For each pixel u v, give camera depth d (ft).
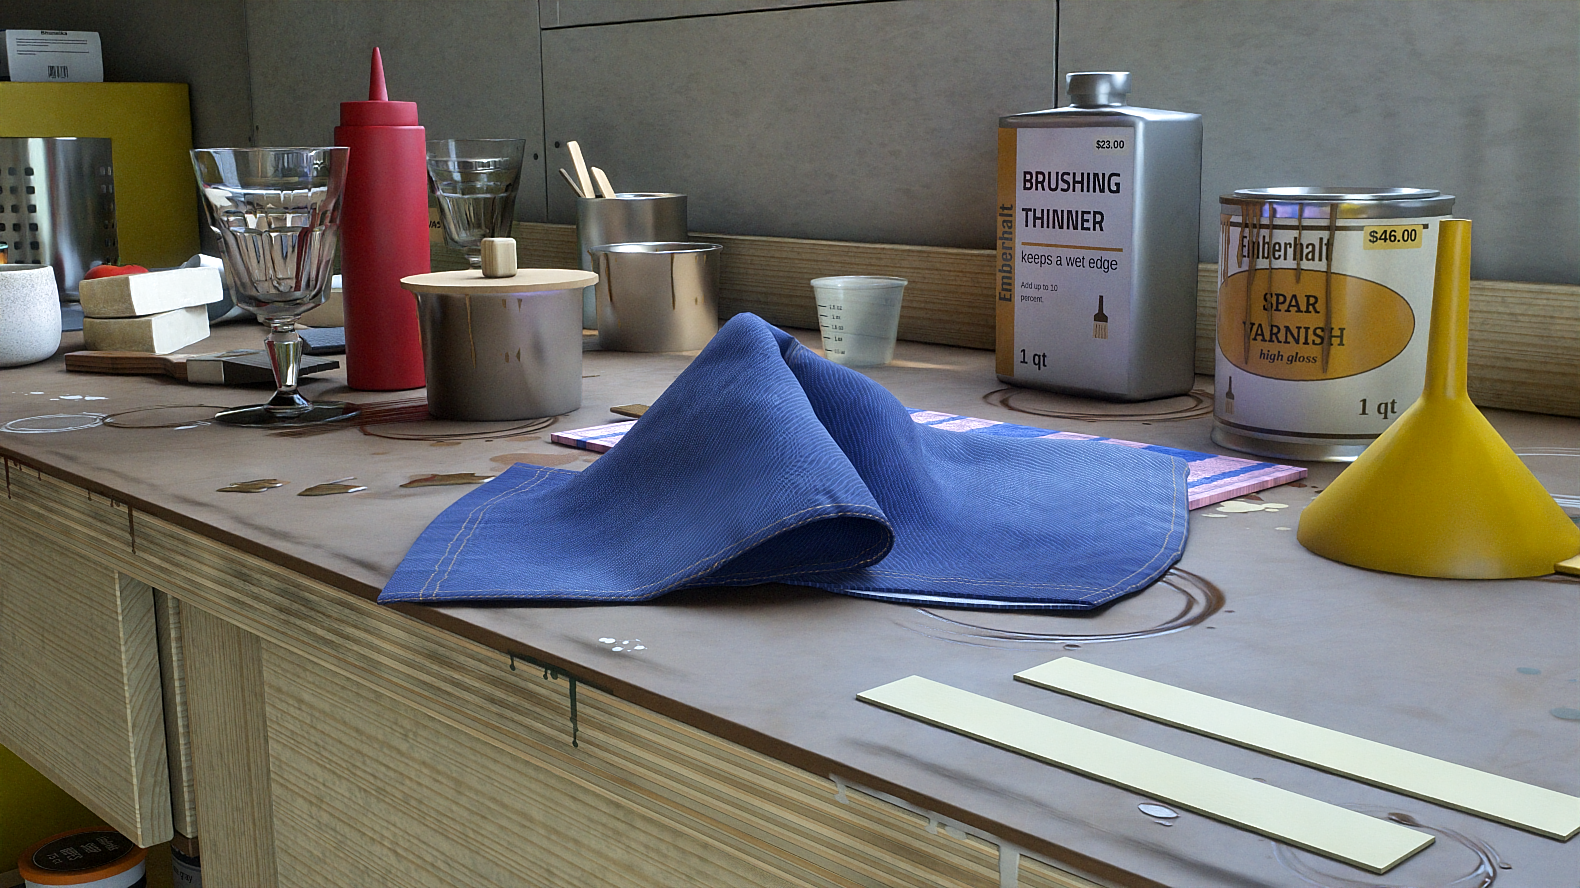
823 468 1.996
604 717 1.667
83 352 3.814
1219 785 1.353
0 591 3.144
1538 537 1.983
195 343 4.273
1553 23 2.983
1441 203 2.598
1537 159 3.035
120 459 2.776
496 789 1.919
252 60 6.628
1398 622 1.796
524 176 5.372
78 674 2.893
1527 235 3.066
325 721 2.217
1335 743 1.440
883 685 1.603
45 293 3.885
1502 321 3.049
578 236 4.471
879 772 1.400
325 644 2.097
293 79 6.405
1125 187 3.124
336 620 2.066
